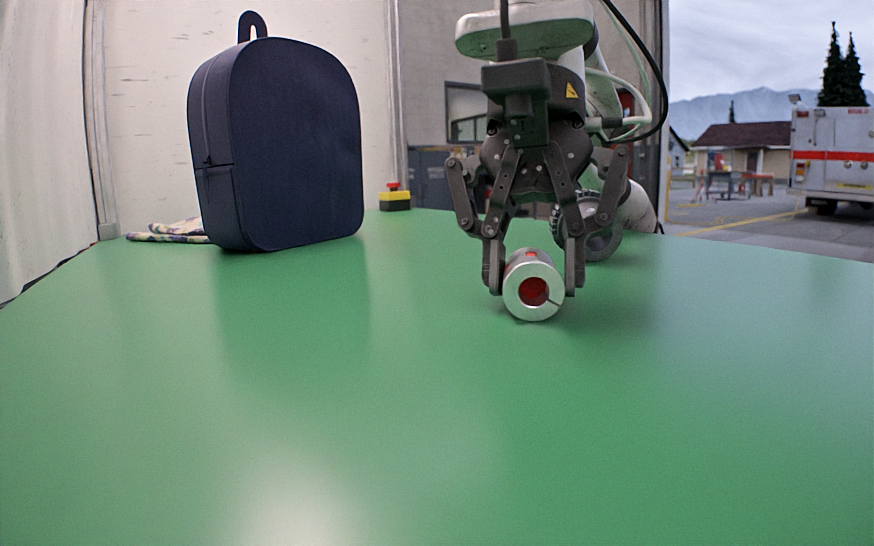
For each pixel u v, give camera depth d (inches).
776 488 4.58
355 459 5.69
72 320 11.73
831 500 4.17
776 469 4.91
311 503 4.84
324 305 12.89
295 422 6.60
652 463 5.35
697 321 10.44
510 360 8.72
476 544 4.24
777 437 5.56
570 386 7.55
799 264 16.24
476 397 7.30
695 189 744.11
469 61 229.79
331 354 9.25
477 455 5.74
